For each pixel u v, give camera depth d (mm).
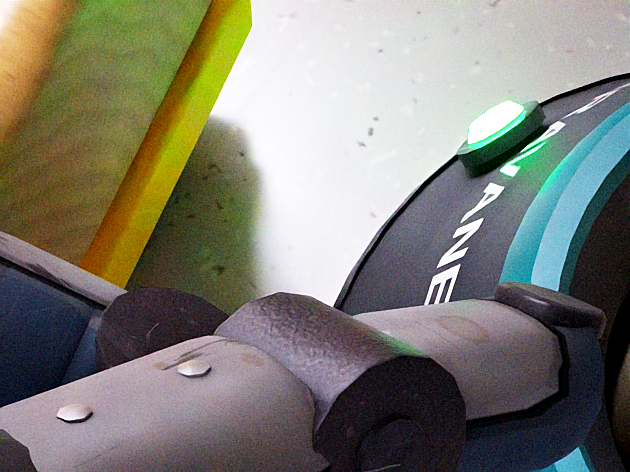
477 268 185
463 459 114
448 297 187
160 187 201
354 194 231
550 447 119
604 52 238
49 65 158
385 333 113
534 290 122
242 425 100
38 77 157
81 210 182
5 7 155
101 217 190
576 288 175
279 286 227
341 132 234
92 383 104
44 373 123
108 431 98
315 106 235
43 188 168
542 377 116
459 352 112
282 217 230
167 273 227
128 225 194
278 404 102
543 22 240
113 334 124
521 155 203
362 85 236
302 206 230
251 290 226
